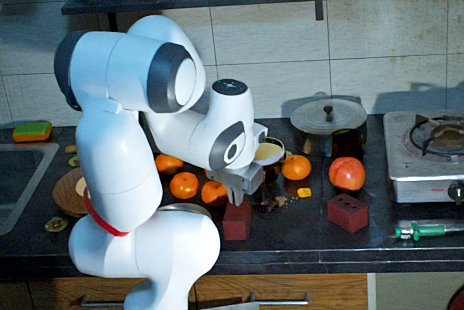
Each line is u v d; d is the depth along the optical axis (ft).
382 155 7.122
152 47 4.170
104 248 4.678
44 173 7.406
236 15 7.472
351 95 7.720
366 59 7.543
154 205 4.523
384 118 7.042
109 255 4.717
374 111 7.772
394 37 7.421
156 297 4.870
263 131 5.966
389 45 7.460
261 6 7.410
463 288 8.592
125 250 4.726
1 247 6.490
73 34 4.325
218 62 7.700
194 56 4.665
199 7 7.037
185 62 4.171
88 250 4.762
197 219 4.789
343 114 7.308
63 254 6.334
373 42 7.462
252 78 7.740
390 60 7.525
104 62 4.174
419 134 6.742
